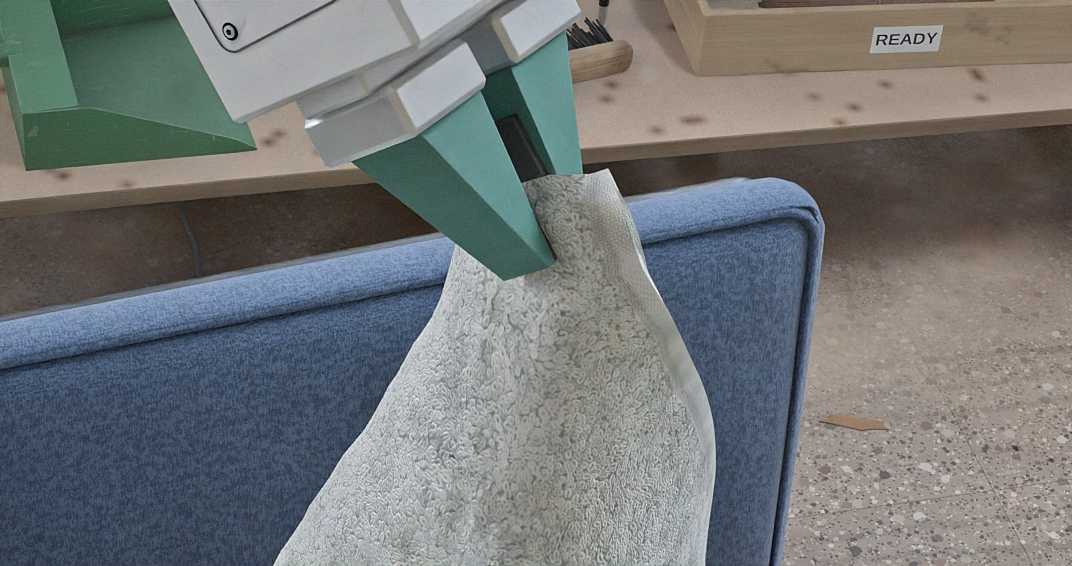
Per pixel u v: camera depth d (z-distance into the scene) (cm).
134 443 102.3
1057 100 229.4
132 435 102.0
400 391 57.5
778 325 113.6
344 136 51.0
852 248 248.2
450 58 51.2
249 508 106.4
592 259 53.2
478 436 56.0
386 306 104.4
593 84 225.1
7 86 215.9
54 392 99.7
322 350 103.7
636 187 253.4
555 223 53.2
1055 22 231.1
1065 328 240.8
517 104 53.5
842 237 249.5
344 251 108.4
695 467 60.0
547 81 54.0
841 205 253.7
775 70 228.5
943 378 233.4
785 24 225.2
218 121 216.1
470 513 56.8
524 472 56.0
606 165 256.0
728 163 257.9
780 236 111.0
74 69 220.8
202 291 102.3
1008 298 243.8
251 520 106.8
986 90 229.7
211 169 210.7
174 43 225.2
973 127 226.8
